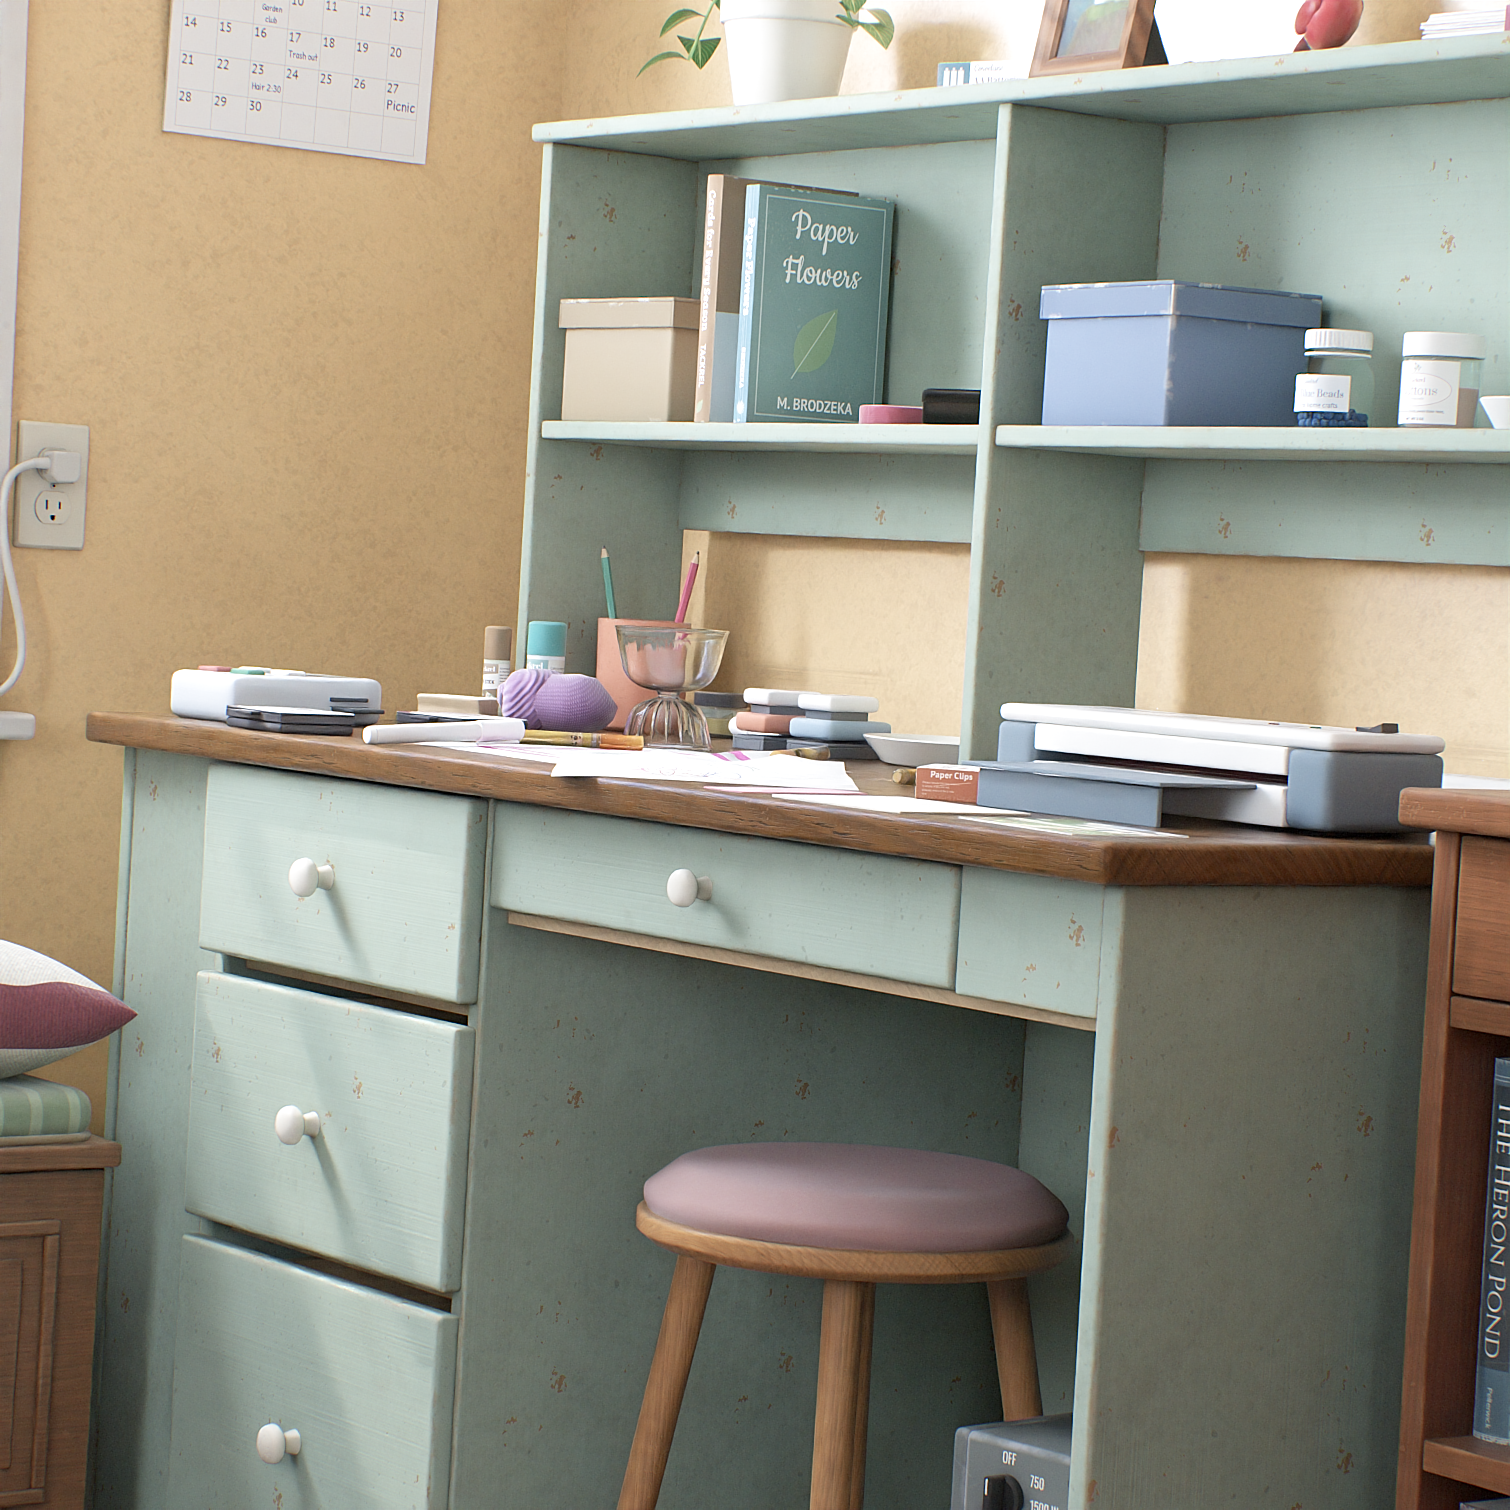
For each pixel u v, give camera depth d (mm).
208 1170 3363
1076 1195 3352
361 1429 3169
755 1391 3263
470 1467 3108
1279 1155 2615
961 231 3528
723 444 3612
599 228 3771
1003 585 3260
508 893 3056
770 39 3554
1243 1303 2606
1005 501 3255
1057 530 3289
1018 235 3243
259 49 3866
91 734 3510
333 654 3968
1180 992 2555
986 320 3247
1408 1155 2684
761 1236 2915
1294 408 3160
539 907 3024
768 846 2805
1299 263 3203
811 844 2775
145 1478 3473
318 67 3904
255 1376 3296
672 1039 3190
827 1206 2913
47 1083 3399
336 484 3957
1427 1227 2570
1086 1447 2539
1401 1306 2690
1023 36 3527
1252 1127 2600
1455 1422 2590
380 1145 3156
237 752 3316
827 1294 2934
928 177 3564
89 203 3783
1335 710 3216
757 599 3810
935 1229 2908
